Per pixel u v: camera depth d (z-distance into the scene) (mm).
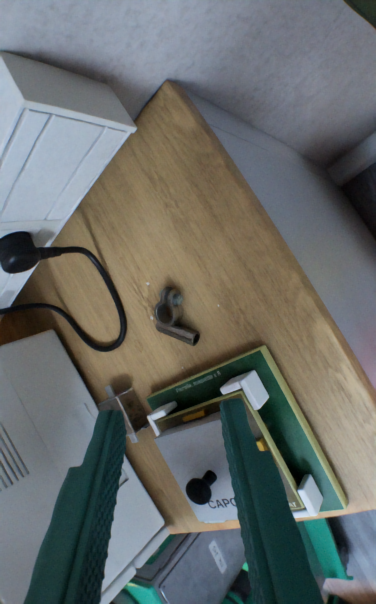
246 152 350
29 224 299
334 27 326
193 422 318
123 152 334
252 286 297
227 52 295
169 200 320
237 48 296
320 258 356
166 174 314
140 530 419
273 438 311
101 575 112
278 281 283
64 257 428
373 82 503
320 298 288
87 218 387
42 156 231
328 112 532
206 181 294
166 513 457
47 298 473
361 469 285
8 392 387
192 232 315
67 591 89
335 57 386
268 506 112
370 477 282
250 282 297
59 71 219
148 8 212
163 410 349
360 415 274
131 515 421
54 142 226
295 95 431
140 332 389
